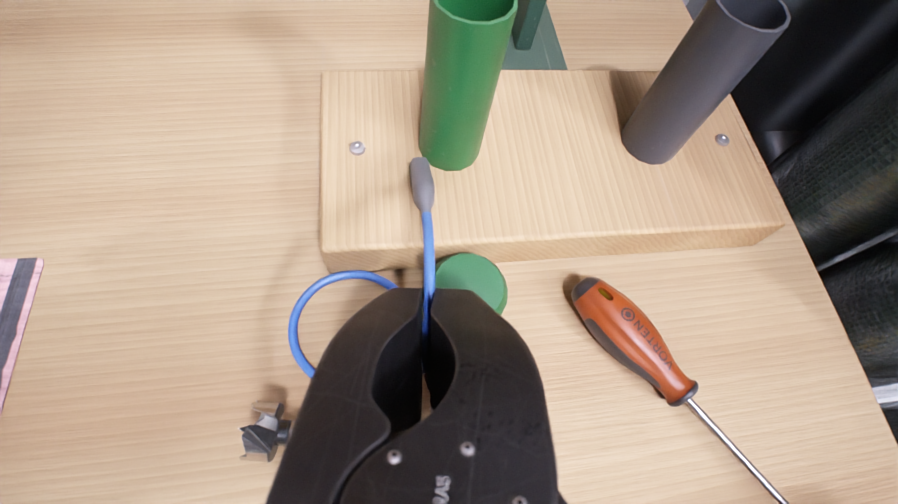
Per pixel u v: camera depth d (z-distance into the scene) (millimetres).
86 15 304
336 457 102
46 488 187
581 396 229
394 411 157
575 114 269
